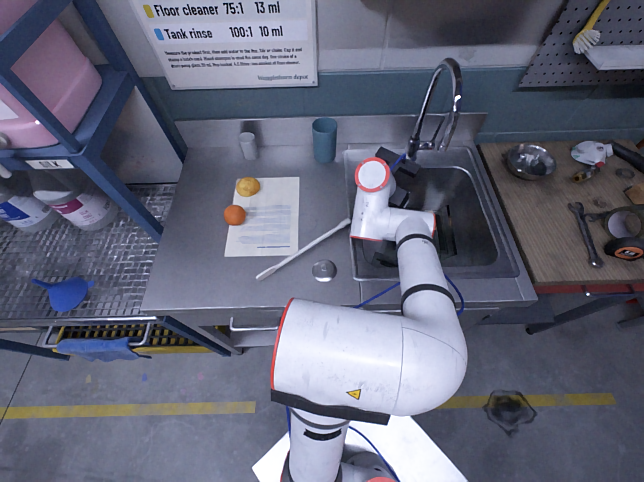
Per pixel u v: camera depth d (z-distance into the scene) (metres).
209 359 1.511
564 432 1.329
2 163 0.628
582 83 0.847
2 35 0.484
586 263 0.807
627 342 1.520
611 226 0.848
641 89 0.892
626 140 1.047
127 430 1.360
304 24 0.716
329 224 0.862
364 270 0.783
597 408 1.374
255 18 0.703
